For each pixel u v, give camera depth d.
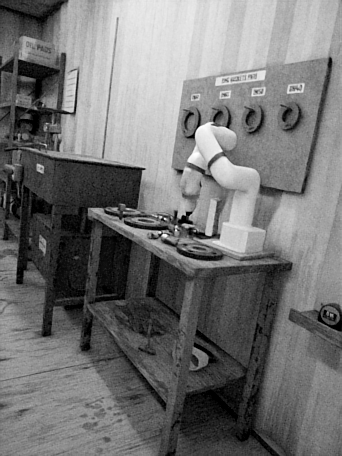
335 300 1.122
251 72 1.437
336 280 1.120
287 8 1.349
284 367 1.346
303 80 1.235
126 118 2.488
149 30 2.217
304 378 1.261
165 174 1.995
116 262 2.505
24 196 2.412
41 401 1.437
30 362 1.673
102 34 2.856
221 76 1.588
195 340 1.573
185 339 1.097
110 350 1.872
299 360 1.293
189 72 1.839
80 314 2.215
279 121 1.298
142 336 1.538
